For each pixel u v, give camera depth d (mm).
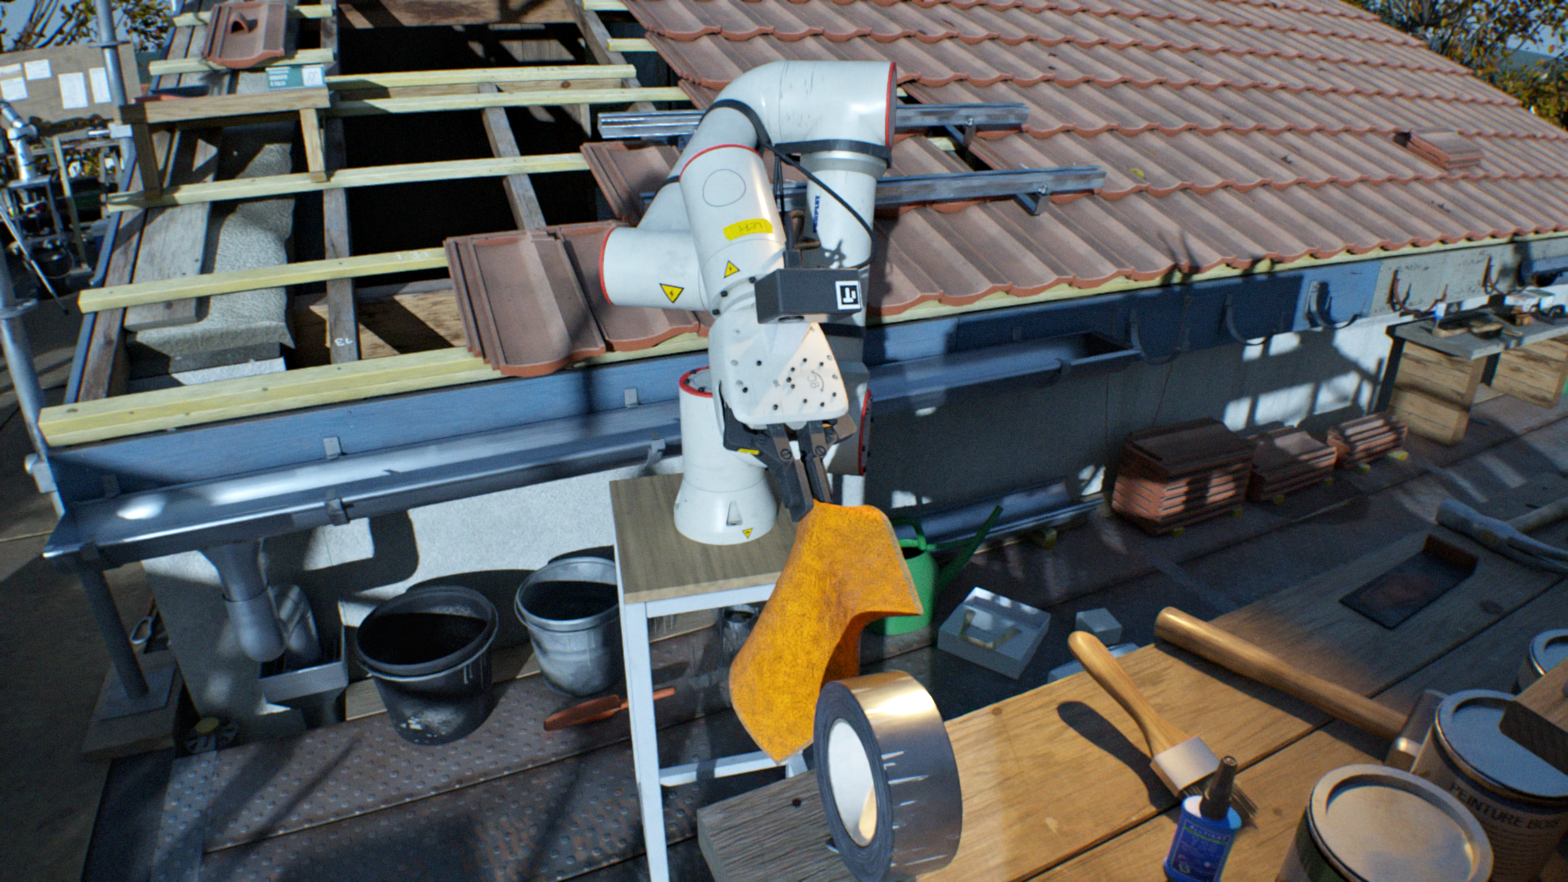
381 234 4700
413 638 1931
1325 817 467
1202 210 2520
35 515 2631
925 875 575
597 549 2153
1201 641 769
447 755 1778
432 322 1921
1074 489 2836
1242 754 669
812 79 1075
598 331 1626
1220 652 756
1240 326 2469
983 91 2939
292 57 2397
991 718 716
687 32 2817
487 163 2120
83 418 1321
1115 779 651
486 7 3394
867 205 1100
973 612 2159
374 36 4327
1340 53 4229
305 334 1814
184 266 1711
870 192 1102
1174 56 3608
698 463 1144
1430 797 478
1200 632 774
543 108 4825
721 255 699
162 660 1956
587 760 1776
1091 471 2840
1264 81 3555
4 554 2404
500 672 2028
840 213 1085
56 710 1809
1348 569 914
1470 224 2914
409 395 1557
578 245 1897
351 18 3200
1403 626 816
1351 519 2686
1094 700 734
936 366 2019
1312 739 681
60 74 6795
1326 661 772
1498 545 926
